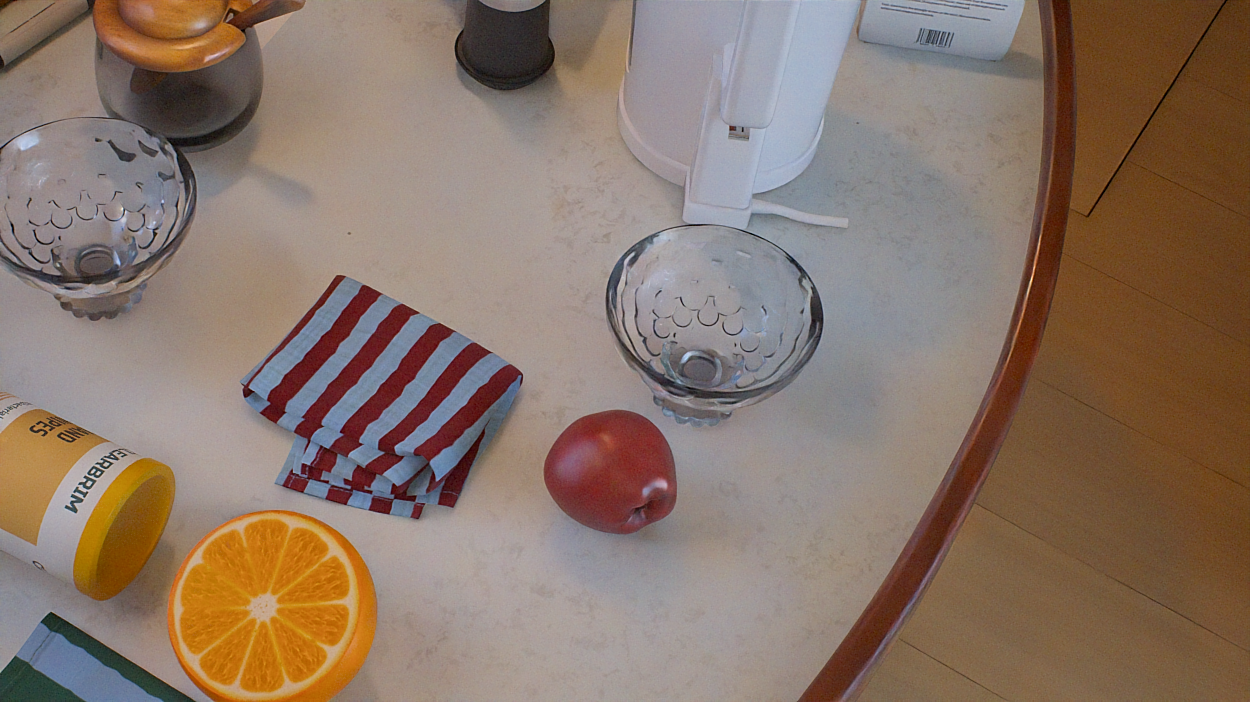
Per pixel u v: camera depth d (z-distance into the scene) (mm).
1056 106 1255
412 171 1173
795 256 1162
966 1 1254
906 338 1130
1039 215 1192
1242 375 2082
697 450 1062
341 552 901
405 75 1225
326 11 1255
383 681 952
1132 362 2077
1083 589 1884
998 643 1834
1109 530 1932
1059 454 1986
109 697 926
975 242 1186
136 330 1074
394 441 1014
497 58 1201
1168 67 2392
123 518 931
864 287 1152
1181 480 1982
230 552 906
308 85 1210
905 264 1168
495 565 1002
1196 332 2114
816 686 964
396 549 1001
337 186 1159
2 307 1074
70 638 939
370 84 1217
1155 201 2238
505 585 995
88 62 1203
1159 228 2210
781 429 1078
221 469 1021
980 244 1185
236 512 1005
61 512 916
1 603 957
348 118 1196
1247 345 2112
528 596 992
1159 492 1969
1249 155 2305
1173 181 2262
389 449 1014
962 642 1830
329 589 896
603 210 1169
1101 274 2155
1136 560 1912
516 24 1180
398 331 1068
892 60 1284
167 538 991
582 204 1171
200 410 1044
